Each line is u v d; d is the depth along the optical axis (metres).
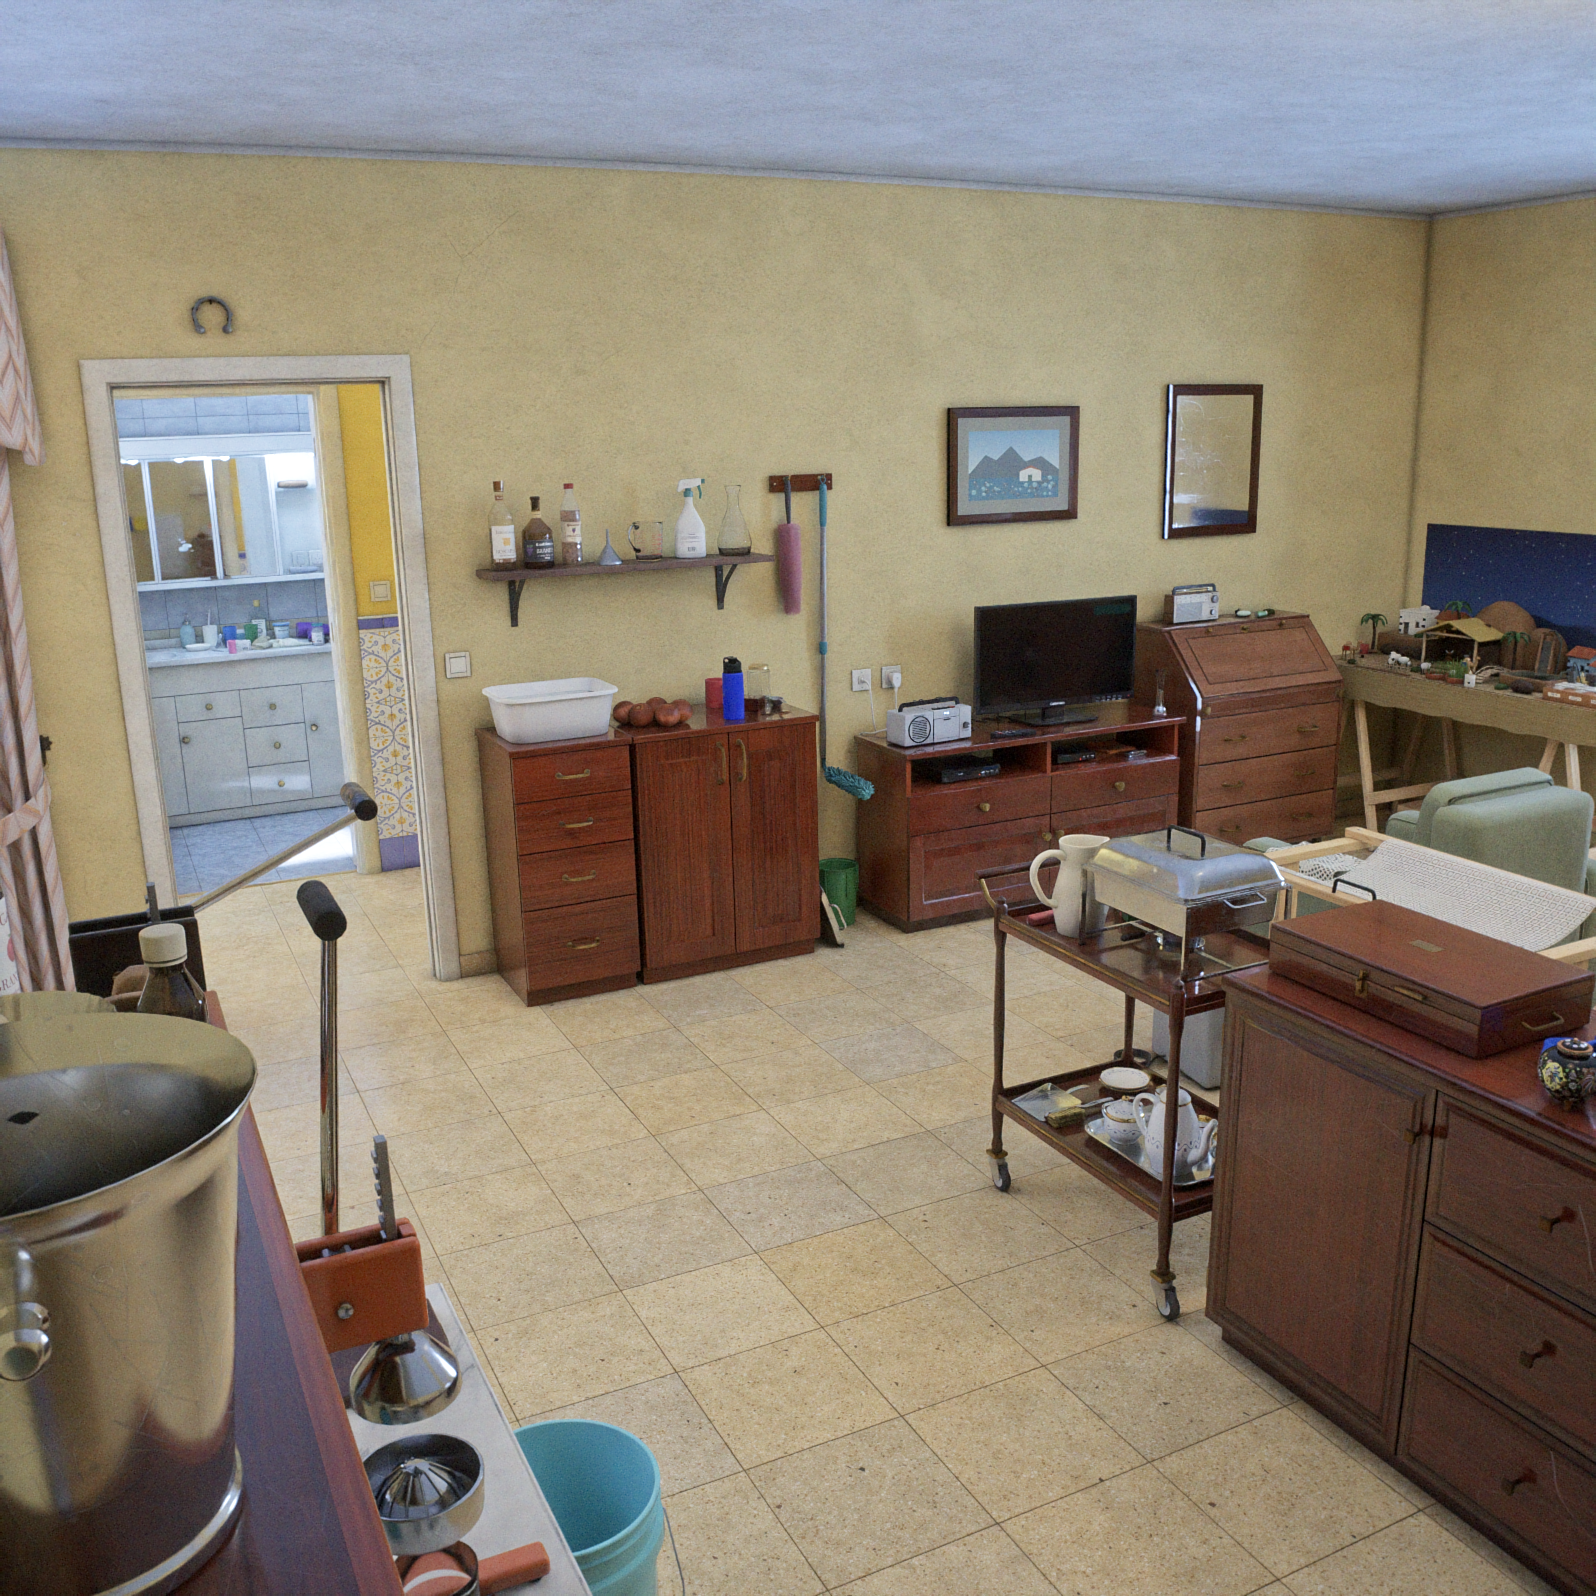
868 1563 2.436
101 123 3.889
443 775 4.973
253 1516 0.659
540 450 4.874
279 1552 0.637
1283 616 6.201
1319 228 6.099
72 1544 0.577
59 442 4.241
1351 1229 2.580
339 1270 1.051
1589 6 3.066
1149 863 3.074
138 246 4.216
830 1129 3.977
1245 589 6.348
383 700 6.263
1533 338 5.992
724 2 2.999
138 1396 0.576
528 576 4.737
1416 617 6.503
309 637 7.525
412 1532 1.094
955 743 5.401
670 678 5.260
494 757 4.805
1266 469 6.254
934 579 5.650
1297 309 6.141
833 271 5.188
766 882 5.118
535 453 4.869
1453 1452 2.419
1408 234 6.323
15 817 4.251
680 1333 3.087
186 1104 0.682
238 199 4.305
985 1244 3.396
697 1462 2.693
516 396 4.799
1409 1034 2.484
